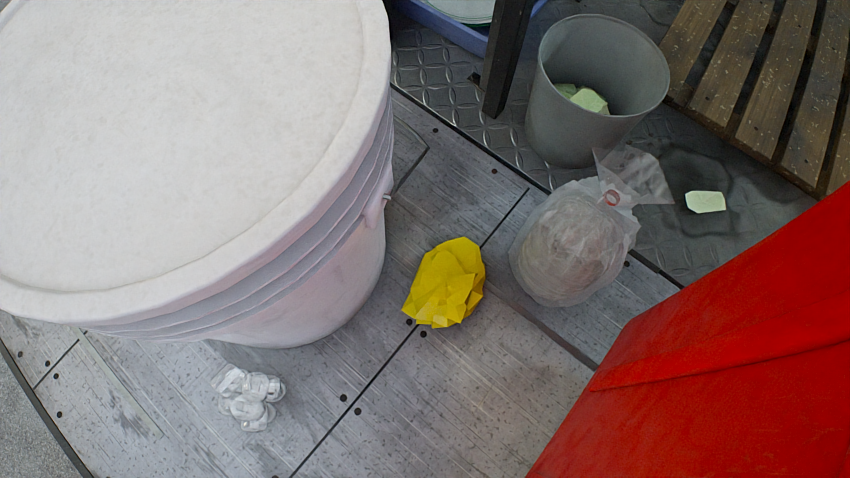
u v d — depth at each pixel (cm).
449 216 57.0
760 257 24.4
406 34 69.2
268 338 39.5
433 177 59.2
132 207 20.6
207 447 46.0
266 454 45.9
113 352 49.8
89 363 49.1
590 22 52.8
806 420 12.6
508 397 48.5
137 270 19.4
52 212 20.5
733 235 56.2
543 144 57.4
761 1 70.4
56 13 26.2
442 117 63.1
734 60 64.5
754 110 60.7
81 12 26.1
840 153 58.2
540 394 48.6
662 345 30.5
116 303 18.5
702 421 18.8
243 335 35.0
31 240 19.9
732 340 20.6
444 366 49.8
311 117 22.7
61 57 24.6
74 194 20.9
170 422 46.9
